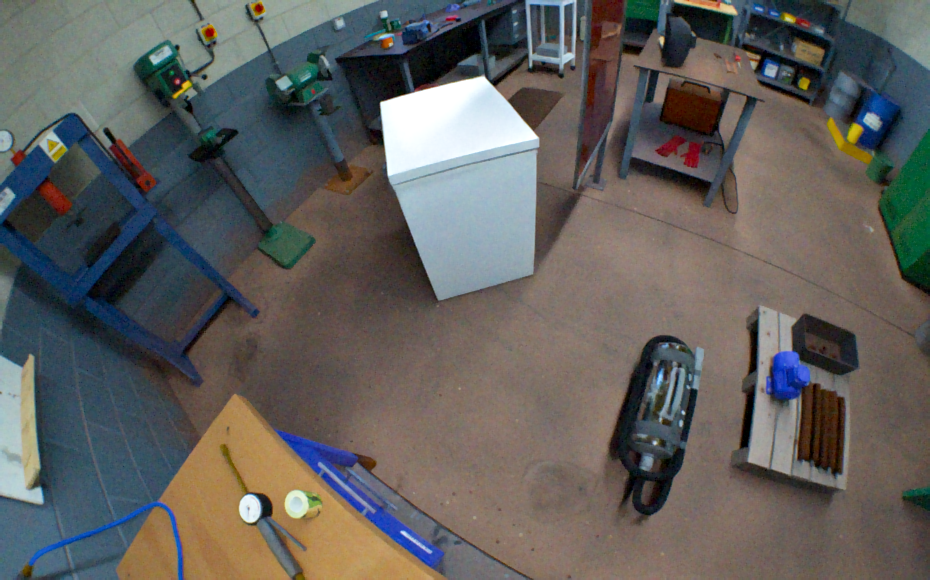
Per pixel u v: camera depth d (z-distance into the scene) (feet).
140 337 4.698
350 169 8.920
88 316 4.384
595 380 4.542
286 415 4.952
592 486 3.691
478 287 5.739
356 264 6.707
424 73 10.294
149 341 4.885
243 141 6.321
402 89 9.808
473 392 4.773
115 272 4.745
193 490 1.724
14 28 1.573
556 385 4.615
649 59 4.948
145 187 4.034
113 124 3.822
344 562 1.425
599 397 4.383
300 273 6.853
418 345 5.388
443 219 4.302
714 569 2.617
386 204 7.706
